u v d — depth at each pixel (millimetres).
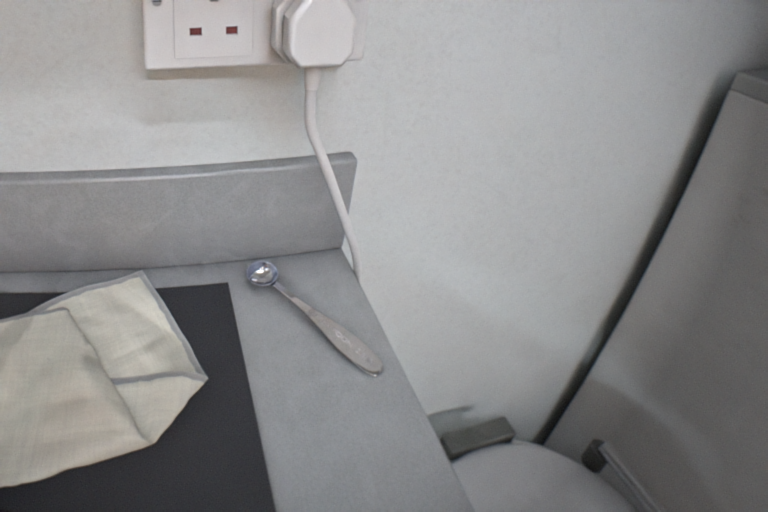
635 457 464
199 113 340
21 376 255
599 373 529
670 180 454
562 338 534
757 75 369
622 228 469
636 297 486
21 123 326
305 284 349
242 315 323
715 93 416
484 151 390
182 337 299
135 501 202
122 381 264
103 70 320
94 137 336
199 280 356
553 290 488
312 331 307
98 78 321
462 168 393
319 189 359
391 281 432
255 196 353
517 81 369
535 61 364
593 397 535
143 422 237
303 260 375
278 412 251
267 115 347
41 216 337
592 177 428
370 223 399
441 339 484
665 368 441
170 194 343
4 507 195
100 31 310
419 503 198
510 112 379
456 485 204
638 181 444
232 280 356
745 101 373
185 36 283
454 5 336
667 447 428
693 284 418
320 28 260
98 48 314
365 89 350
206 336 302
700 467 390
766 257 350
